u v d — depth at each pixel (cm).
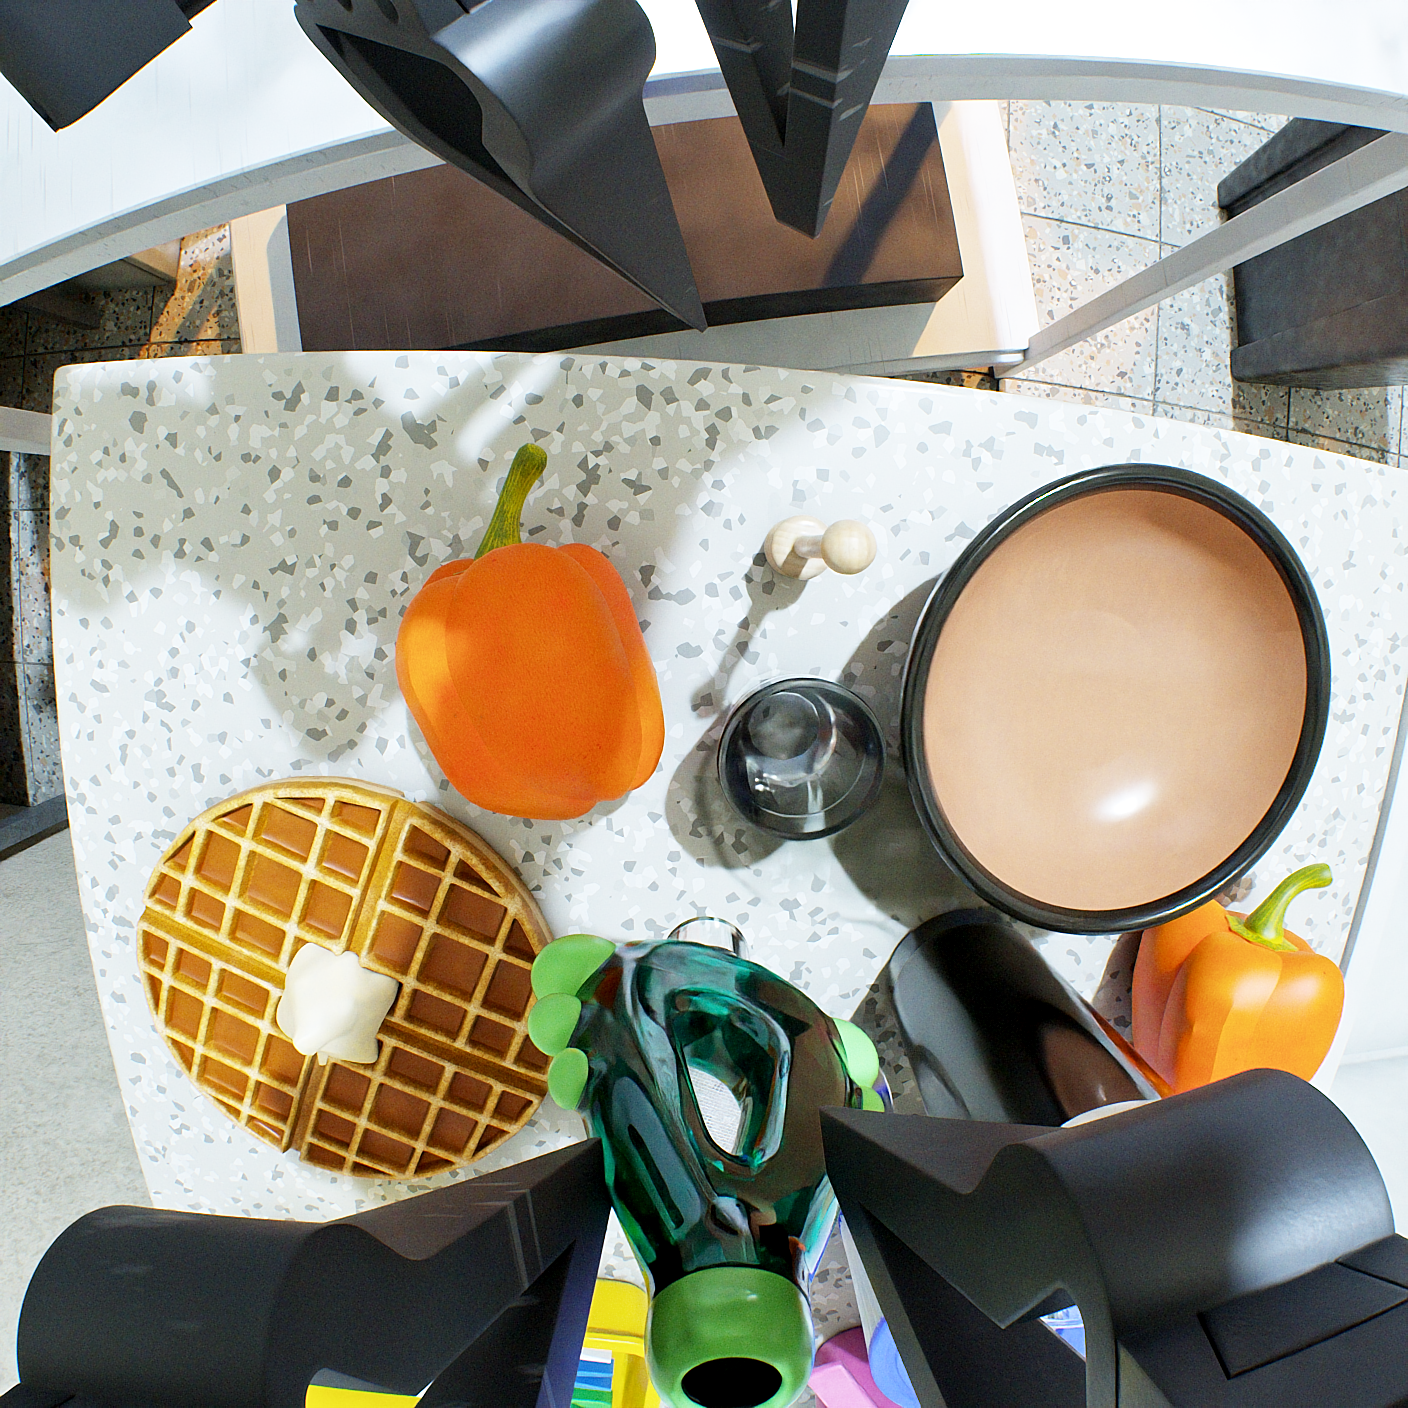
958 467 27.4
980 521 27.8
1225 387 109.6
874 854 29.9
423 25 6.5
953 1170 6.3
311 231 79.1
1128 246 105.3
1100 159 102.7
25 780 114.8
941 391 26.9
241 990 29.0
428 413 26.4
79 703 27.8
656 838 29.5
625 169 9.6
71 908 85.9
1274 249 94.9
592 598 21.7
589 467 27.0
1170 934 28.1
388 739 28.5
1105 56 26.6
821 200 13.5
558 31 6.8
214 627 27.5
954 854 23.3
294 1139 30.6
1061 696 26.7
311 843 27.9
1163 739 26.6
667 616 28.0
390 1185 32.3
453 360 26.2
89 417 25.8
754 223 81.0
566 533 27.4
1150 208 104.2
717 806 29.4
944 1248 6.0
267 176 27.5
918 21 26.3
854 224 81.3
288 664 27.9
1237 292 105.8
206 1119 31.5
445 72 9.6
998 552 22.6
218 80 25.6
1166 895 24.4
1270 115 101.0
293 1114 29.6
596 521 27.4
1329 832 30.6
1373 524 28.2
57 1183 45.6
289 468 26.6
